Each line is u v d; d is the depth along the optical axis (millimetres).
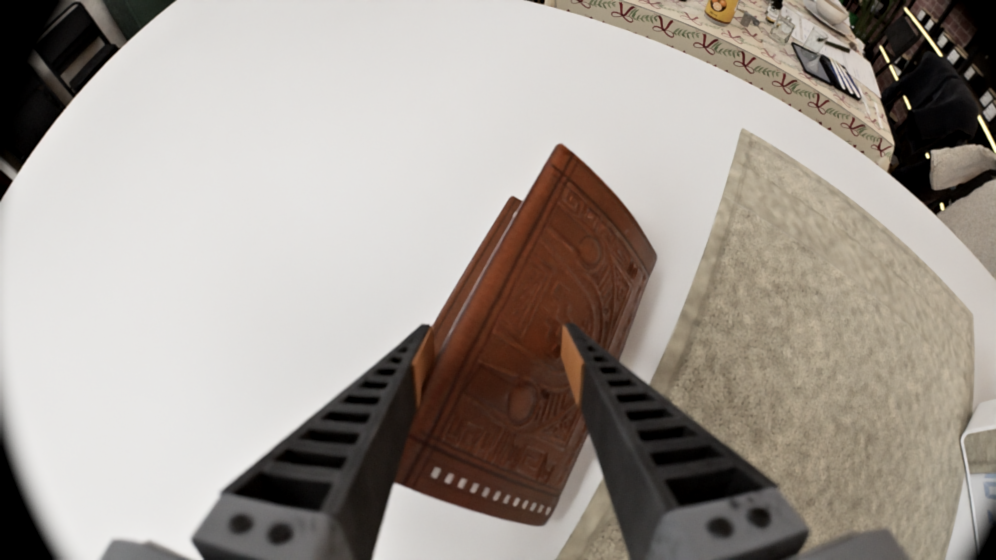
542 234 158
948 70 667
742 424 182
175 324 197
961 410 174
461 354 131
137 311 199
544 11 336
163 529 143
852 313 209
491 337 139
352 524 58
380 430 80
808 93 553
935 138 780
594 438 102
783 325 205
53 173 264
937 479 154
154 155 259
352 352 197
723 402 187
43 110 917
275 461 64
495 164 249
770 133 279
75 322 190
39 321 186
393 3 344
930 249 243
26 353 171
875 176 273
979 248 488
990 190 459
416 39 311
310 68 296
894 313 210
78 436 155
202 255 218
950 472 155
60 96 1049
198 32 358
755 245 227
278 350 195
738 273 218
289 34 327
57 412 158
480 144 256
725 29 586
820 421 181
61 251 217
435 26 321
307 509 62
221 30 350
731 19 571
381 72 290
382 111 270
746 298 211
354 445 72
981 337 206
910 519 146
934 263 237
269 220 229
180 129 272
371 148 254
